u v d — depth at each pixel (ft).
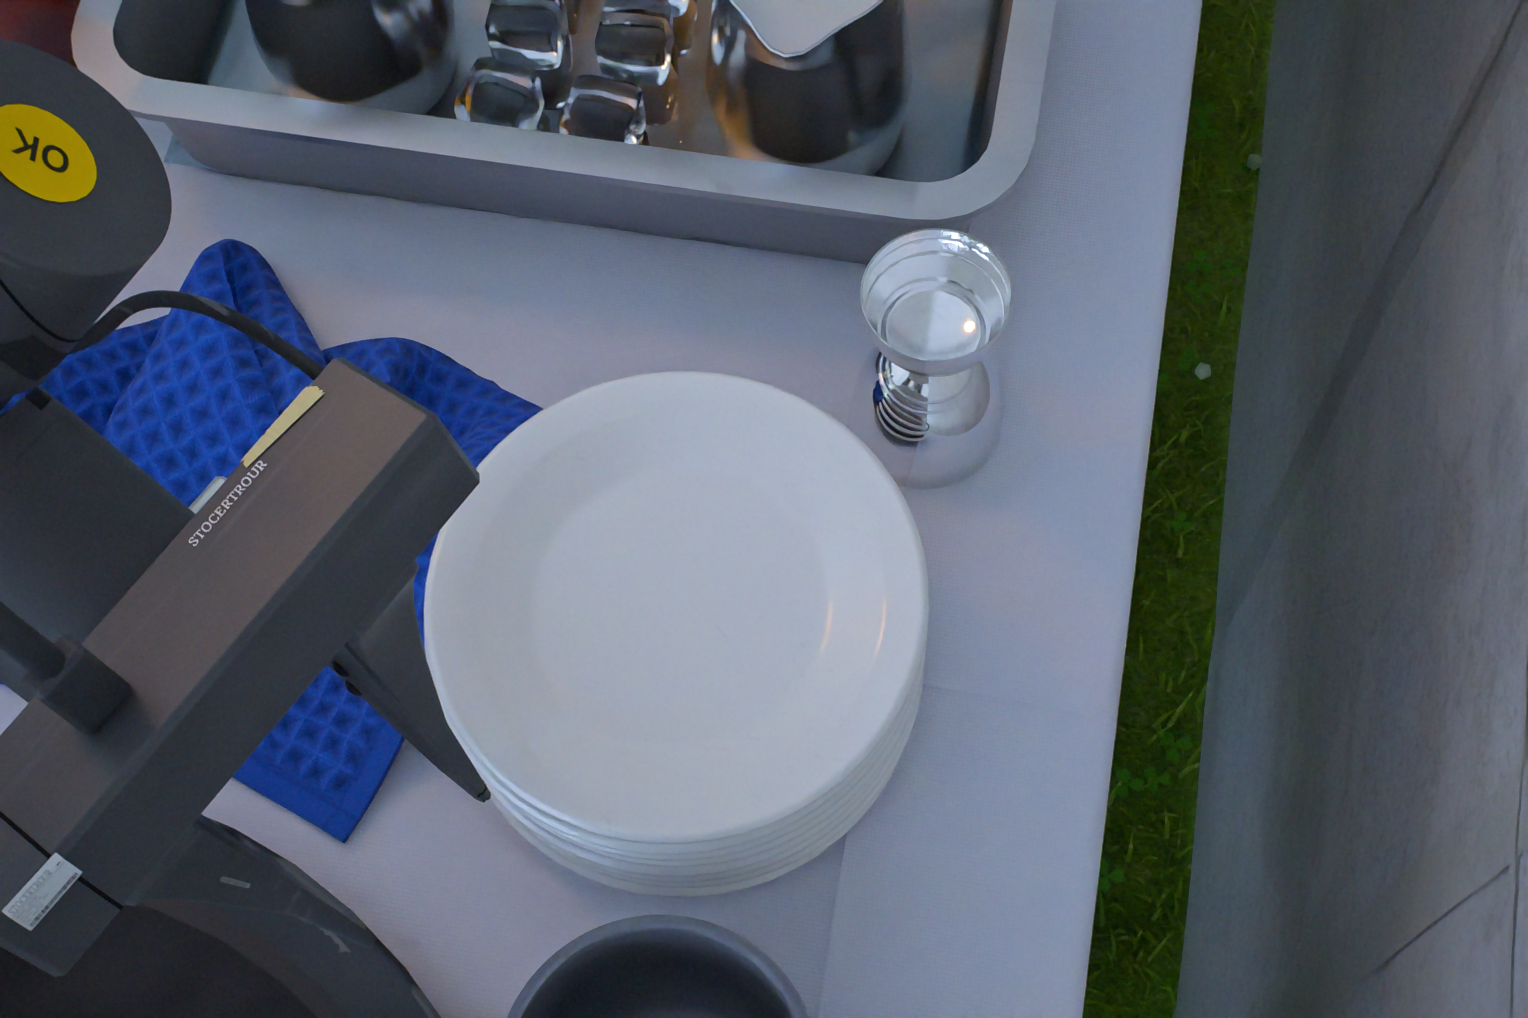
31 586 1.482
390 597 1.499
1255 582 4.248
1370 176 3.548
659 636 1.981
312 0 2.233
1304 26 4.828
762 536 2.016
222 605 1.272
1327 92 4.248
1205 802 4.452
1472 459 2.570
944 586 2.226
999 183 2.179
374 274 2.407
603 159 2.208
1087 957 2.075
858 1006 2.049
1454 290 2.787
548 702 1.952
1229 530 4.710
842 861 2.109
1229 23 5.534
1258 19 5.465
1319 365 3.845
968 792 2.134
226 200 2.455
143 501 1.539
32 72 1.383
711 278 2.390
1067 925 2.075
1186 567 4.910
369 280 2.404
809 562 2.003
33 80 1.380
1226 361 5.124
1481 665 2.357
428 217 2.436
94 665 1.222
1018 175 2.182
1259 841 3.724
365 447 1.304
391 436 1.303
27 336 1.363
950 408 2.178
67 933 1.251
